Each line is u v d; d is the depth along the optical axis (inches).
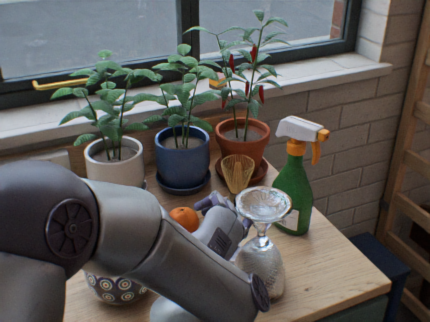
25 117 40.13
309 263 33.45
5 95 40.78
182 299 18.67
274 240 35.47
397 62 52.34
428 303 74.20
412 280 75.59
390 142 58.04
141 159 37.93
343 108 52.21
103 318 29.38
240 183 36.92
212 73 34.24
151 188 41.07
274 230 36.43
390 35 50.13
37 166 13.51
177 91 37.46
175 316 21.72
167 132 41.14
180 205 39.05
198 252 18.46
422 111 53.24
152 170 43.46
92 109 35.29
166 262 16.97
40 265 12.52
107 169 36.33
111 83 37.80
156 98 36.58
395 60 52.08
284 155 51.85
